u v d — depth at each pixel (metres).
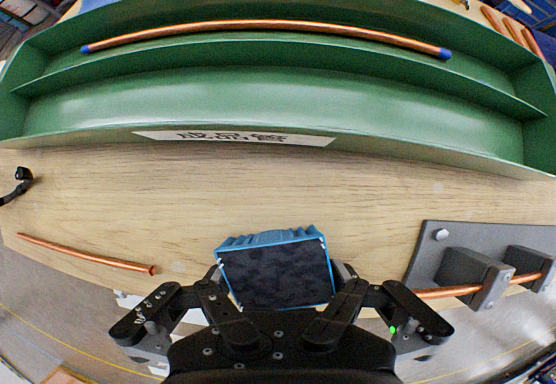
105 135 0.117
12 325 1.275
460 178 0.157
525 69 0.108
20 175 0.129
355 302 0.086
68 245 0.170
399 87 0.145
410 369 1.143
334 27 0.127
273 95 0.149
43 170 0.161
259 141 0.139
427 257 0.158
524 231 0.154
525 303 1.064
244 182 0.160
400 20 0.115
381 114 0.149
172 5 0.107
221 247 0.132
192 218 0.164
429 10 0.088
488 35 0.090
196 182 0.160
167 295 0.097
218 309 0.082
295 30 0.139
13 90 0.108
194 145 0.157
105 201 0.163
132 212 0.164
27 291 1.111
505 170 0.121
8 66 0.086
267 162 0.158
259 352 0.060
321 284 0.129
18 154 0.158
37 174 0.161
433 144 0.096
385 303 0.104
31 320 1.186
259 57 0.131
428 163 0.156
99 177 0.161
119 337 0.056
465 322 1.068
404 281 0.163
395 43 0.133
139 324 0.068
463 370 1.197
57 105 0.149
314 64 0.138
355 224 0.163
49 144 0.138
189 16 0.130
